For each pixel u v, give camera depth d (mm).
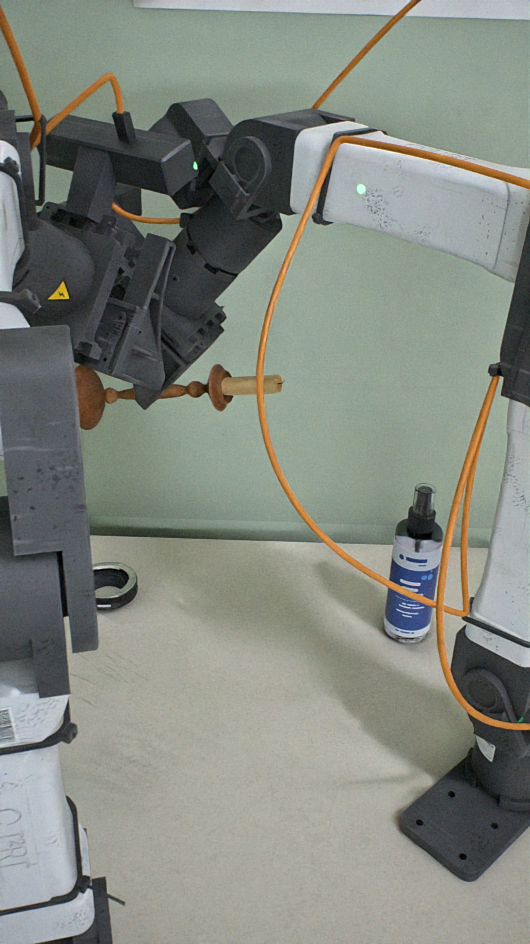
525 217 522
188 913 640
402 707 816
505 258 540
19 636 327
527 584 628
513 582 635
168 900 648
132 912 640
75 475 314
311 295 920
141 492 1041
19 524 314
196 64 813
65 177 865
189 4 788
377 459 1014
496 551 635
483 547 1072
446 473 1022
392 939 628
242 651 873
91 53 810
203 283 720
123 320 618
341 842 693
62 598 339
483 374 960
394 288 915
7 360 303
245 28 798
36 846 416
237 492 1039
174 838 693
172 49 807
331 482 1030
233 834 697
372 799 729
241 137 638
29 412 305
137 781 738
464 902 653
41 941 466
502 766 697
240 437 1003
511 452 595
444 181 558
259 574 978
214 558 1001
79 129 630
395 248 894
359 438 1001
